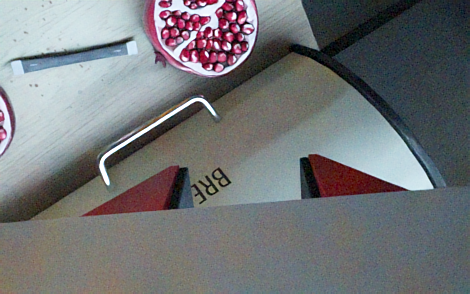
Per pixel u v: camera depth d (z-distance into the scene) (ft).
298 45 1.674
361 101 1.432
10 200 1.462
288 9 1.672
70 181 1.522
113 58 1.472
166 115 1.397
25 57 1.370
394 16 4.568
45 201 1.506
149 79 1.536
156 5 1.315
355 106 1.425
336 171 0.298
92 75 1.460
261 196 1.319
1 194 1.446
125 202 0.282
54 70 1.412
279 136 1.399
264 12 1.637
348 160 1.362
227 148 1.409
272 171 1.349
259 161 1.366
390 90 3.403
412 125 2.912
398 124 1.388
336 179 0.286
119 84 1.501
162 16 1.328
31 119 1.423
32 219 1.463
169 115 1.401
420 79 3.351
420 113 2.986
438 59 3.488
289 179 1.337
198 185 1.351
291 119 1.428
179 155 1.440
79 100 1.465
